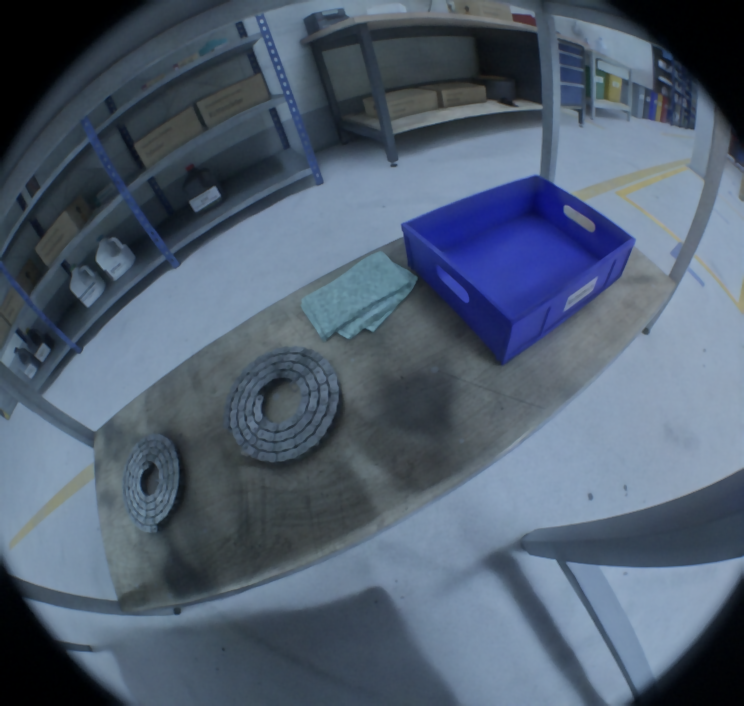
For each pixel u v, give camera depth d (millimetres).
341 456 470
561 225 615
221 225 1492
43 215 901
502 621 433
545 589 448
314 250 1137
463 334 541
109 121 614
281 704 358
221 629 494
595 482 538
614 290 521
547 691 280
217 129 980
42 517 720
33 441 1035
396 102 1295
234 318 1033
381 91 1054
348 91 1531
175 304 1190
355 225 1173
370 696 372
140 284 1424
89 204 1146
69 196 990
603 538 205
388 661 427
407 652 434
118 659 354
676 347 628
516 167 1257
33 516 727
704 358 574
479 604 468
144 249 1416
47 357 1233
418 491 419
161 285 1327
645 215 946
